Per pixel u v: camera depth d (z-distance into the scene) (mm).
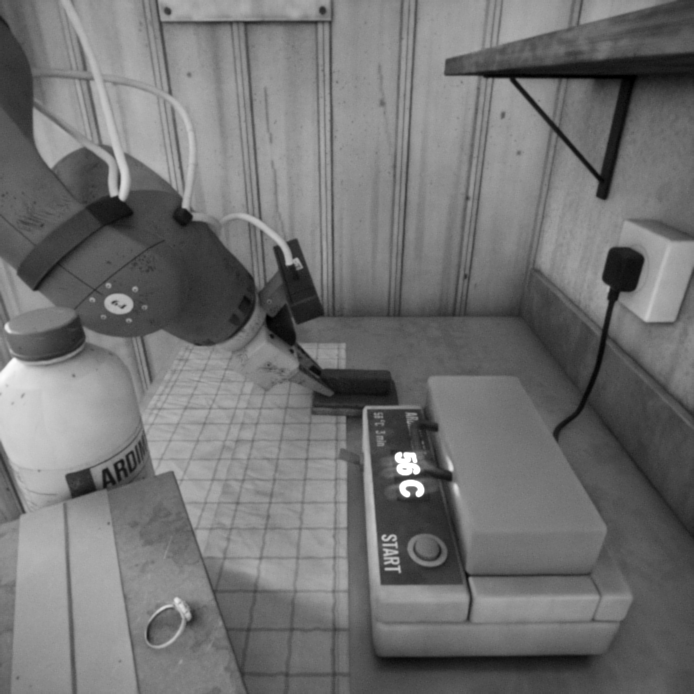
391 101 744
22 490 321
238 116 753
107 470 319
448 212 822
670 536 452
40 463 299
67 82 729
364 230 836
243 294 488
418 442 393
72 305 385
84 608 239
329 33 700
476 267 867
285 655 357
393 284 876
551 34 317
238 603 393
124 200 384
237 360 515
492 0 682
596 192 636
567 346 703
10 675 212
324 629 374
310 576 415
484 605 320
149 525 285
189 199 428
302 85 733
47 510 294
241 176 794
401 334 821
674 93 493
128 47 709
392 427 475
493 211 822
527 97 573
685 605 391
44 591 247
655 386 512
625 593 320
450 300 896
